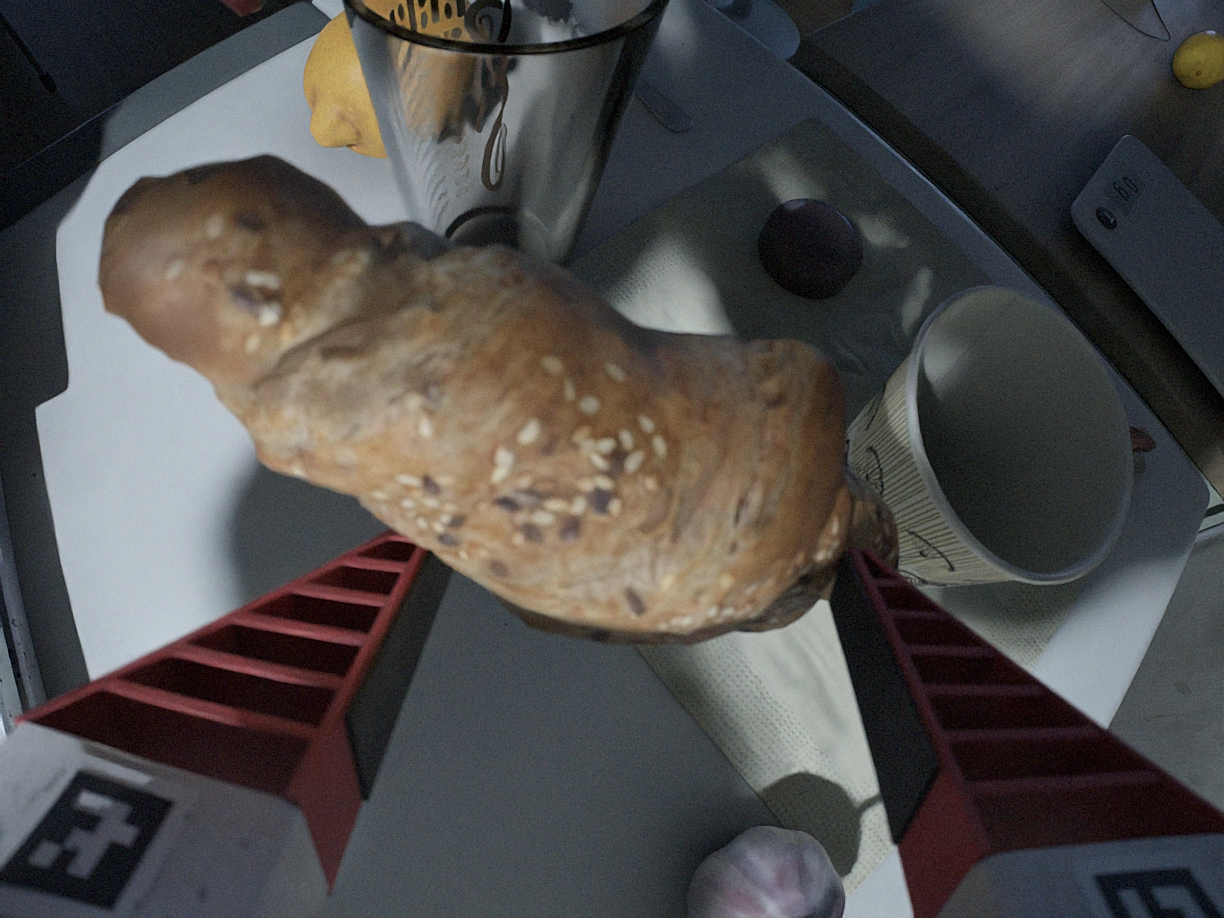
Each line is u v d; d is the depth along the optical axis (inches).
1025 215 16.38
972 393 9.81
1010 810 2.97
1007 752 3.28
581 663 9.97
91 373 10.02
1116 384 13.73
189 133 11.89
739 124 14.12
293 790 2.62
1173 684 14.35
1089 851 2.53
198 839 2.30
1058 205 16.87
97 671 8.58
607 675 9.97
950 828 2.89
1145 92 20.72
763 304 12.53
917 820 3.24
